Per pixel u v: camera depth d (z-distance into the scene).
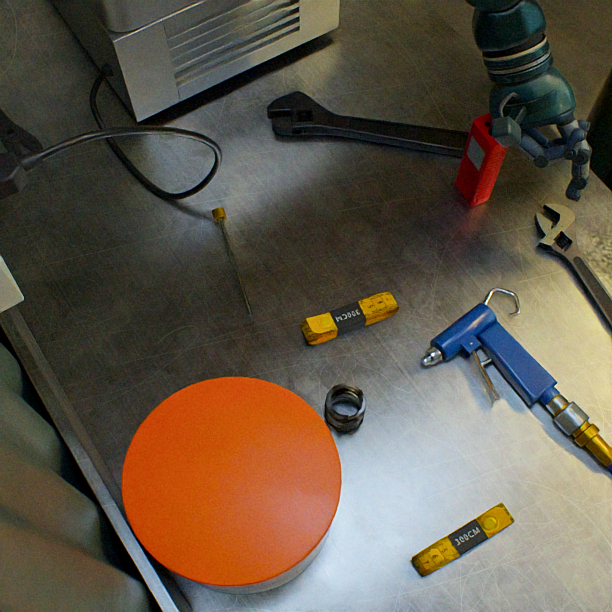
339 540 0.742
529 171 0.908
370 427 0.786
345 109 0.944
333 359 0.816
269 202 0.892
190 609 0.710
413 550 0.738
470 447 0.777
